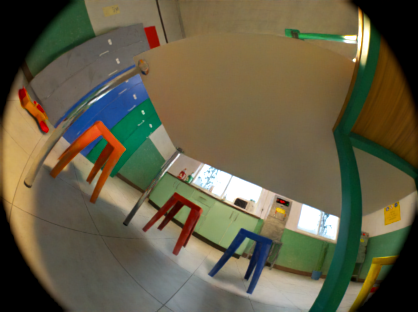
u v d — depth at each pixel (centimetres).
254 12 103.2
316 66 15.8
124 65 109.3
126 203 108.1
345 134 15.5
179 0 109.9
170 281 34.2
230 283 55.0
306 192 53.0
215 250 149.3
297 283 76.1
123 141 163.0
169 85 45.2
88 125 102.5
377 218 81.6
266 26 118.9
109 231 40.9
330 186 39.1
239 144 54.4
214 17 138.0
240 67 27.1
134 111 161.0
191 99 46.6
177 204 116.9
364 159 20.1
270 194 254.2
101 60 78.0
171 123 70.0
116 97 124.1
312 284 70.3
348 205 9.3
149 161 288.0
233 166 73.0
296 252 165.5
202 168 331.6
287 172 50.7
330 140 26.8
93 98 27.7
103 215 49.4
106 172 58.6
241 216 186.4
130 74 36.5
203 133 62.0
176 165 333.1
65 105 64.3
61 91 52.5
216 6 113.7
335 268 5.5
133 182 258.3
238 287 51.3
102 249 25.9
